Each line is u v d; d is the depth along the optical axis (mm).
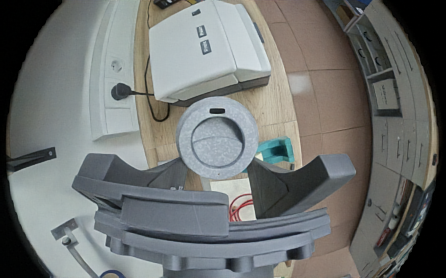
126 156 350
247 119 107
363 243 739
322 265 1268
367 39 458
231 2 301
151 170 84
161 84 232
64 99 158
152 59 229
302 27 903
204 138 116
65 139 168
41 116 98
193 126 106
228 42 192
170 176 98
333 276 1232
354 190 1040
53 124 134
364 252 643
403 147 385
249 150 112
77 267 88
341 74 903
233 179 411
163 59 223
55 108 135
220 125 117
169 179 96
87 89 223
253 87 333
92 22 162
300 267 1370
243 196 409
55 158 137
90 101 226
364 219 875
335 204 1129
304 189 52
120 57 257
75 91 187
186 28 200
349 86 900
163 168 92
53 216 96
